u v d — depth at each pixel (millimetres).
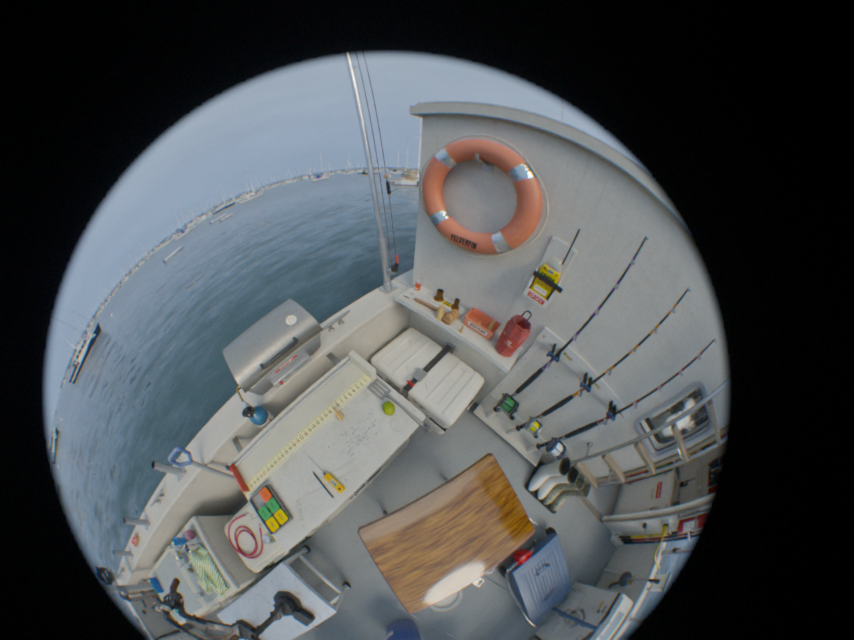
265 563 838
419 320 1592
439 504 756
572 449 1112
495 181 454
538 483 1314
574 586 752
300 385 1177
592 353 663
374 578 1124
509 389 1343
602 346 592
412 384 1310
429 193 636
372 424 886
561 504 1192
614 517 901
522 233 523
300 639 736
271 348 738
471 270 937
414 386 1353
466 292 1075
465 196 609
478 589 1013
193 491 822
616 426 689
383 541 689
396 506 1403
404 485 1478
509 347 915
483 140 274
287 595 714
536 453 1437
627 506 867
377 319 1343
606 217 218
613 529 909
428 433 1669
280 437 841
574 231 384
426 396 1317
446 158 430
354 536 1293
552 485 1252
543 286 627
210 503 1021
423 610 960
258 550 845
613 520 887
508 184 429
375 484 1486
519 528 668
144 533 466
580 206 278
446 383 1360
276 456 799
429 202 679
